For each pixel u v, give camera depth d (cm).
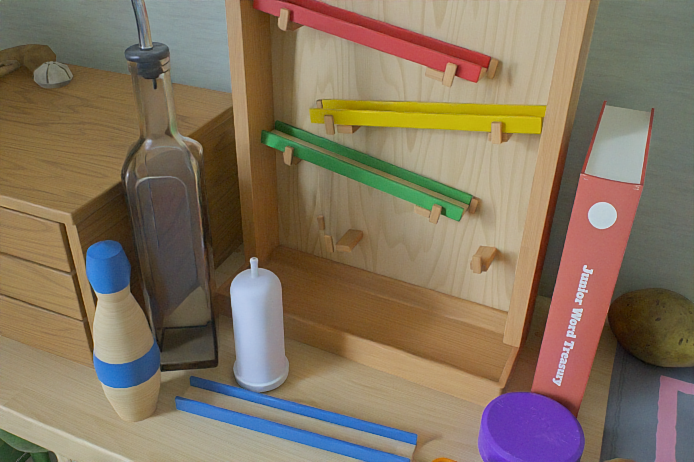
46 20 87.4
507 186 60.6
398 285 71.0
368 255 71.6
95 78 78.2
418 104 59.9
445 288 69.2
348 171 63.6
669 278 69.6
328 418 57.9
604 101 59.8
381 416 59.4
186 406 59.0
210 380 60.9
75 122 67.6
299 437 56.3
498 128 54.2
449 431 58.1
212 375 63.3
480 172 61.1
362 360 64.4
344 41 60.8
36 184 56.8
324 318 69.5
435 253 67.6
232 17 59.2
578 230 50.2
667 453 56.3
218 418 58.5
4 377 62.7
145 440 56.8
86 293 58.2
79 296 58.7
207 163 70.6
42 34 88.9
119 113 69.7
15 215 56.1
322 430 57.3
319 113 61.9
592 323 53.6
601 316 53.1
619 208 48.0
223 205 75.7
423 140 62.1
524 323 61.1
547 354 56.9
